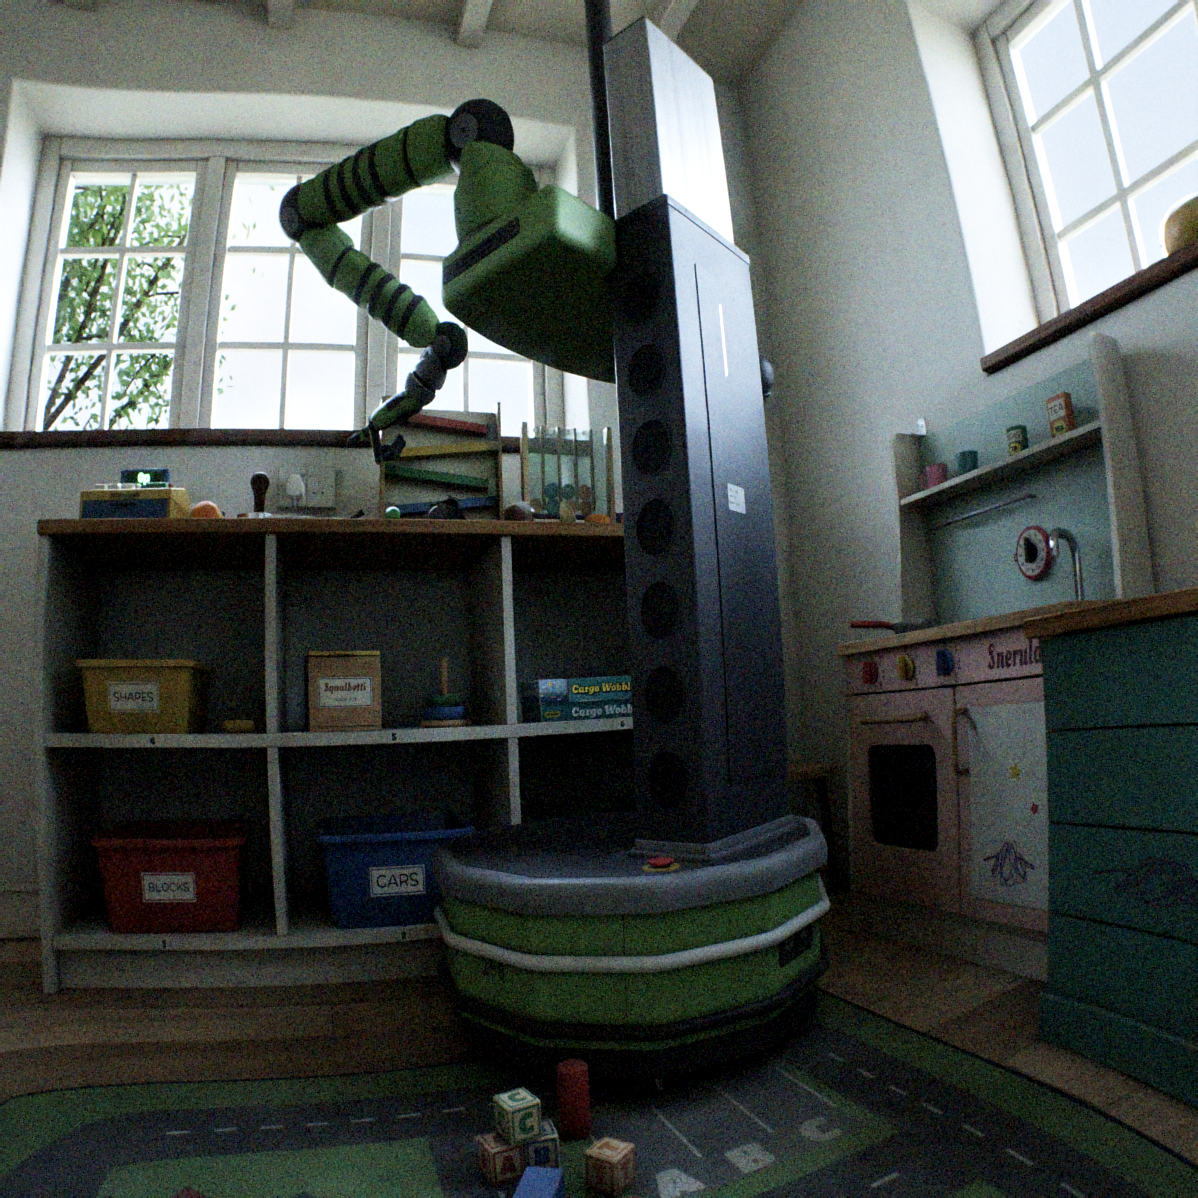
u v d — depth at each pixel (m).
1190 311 1.041
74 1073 0.884
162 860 1.281
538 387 2.322
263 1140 0.768
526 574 1.971
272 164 2.120
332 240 1.327
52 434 1.602
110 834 1.349
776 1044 1.009
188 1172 0.685
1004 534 1.458
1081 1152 0.616
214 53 1.865
